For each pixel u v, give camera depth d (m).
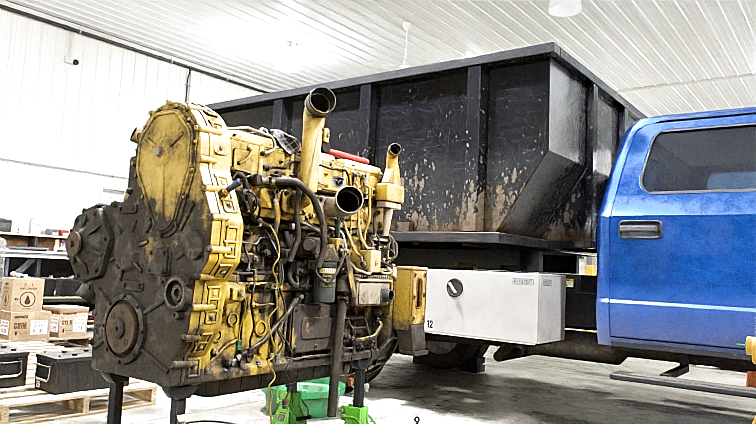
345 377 4.973
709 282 3.607
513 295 4.148
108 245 2.397
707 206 3.656
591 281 5.382
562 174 4.516
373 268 2.938
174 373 2.143
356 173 2.908
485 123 4.434
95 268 2.408
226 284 2.267
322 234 2.586
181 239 2.179
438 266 5.385
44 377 4.019
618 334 3.906
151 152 2.307
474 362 6.469
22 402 3.686
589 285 5.388
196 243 2.106
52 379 3.956
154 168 2.287
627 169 4.008
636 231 3.816
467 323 4.329
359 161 3.100
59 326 6.540
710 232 3.618
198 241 2.102
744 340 3.486
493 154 4.388
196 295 2.123
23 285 6.298
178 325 2.142
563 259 5.548
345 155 3.029
